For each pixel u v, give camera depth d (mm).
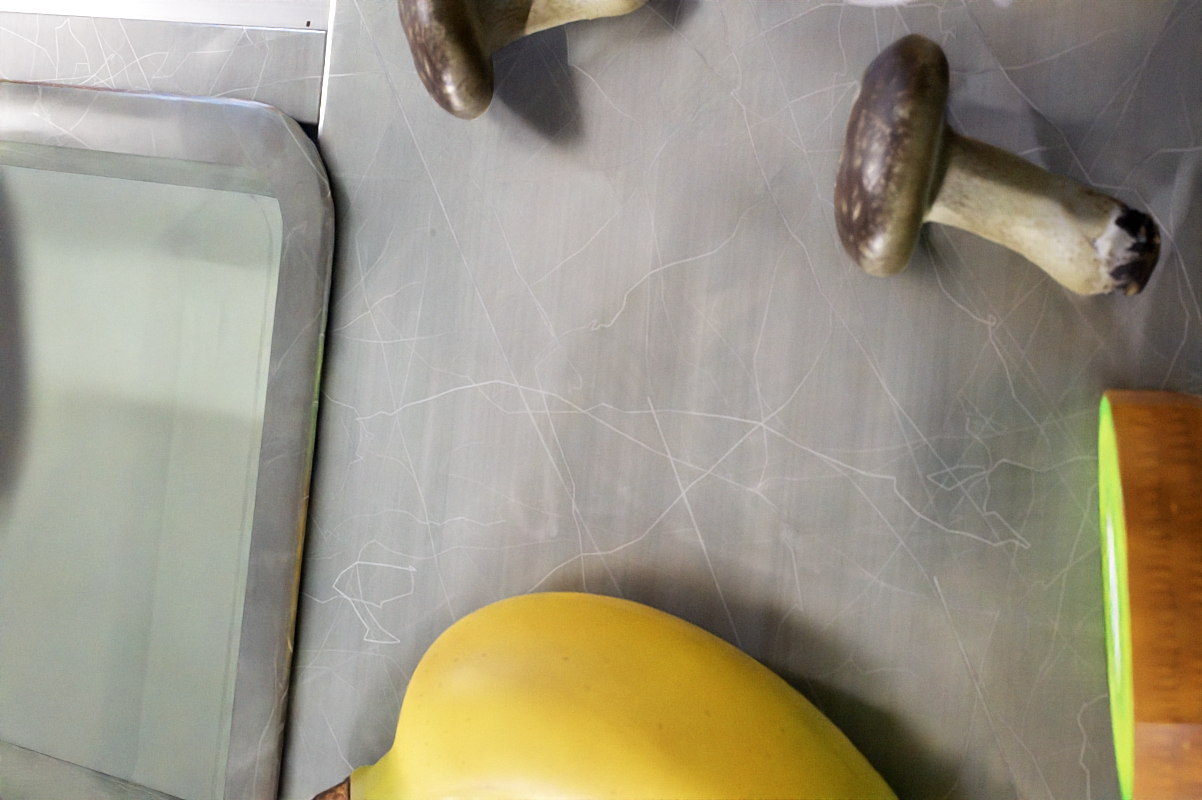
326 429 260
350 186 261
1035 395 210
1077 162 210
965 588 212
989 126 215
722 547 228
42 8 355
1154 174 205
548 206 245
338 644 255
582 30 244
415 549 250
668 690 196
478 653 210
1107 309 207
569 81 245
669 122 237
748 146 231
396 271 256
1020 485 210
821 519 221
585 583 237
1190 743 152
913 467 216
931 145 190
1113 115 208
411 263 255
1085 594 205
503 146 249
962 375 214
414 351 253
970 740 210
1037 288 211
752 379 228
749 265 229
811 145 226
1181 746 152
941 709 212
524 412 244
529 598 217
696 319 232
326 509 258
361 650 253
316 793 255
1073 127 210
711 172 233
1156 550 153
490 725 204
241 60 274
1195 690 150
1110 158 208
